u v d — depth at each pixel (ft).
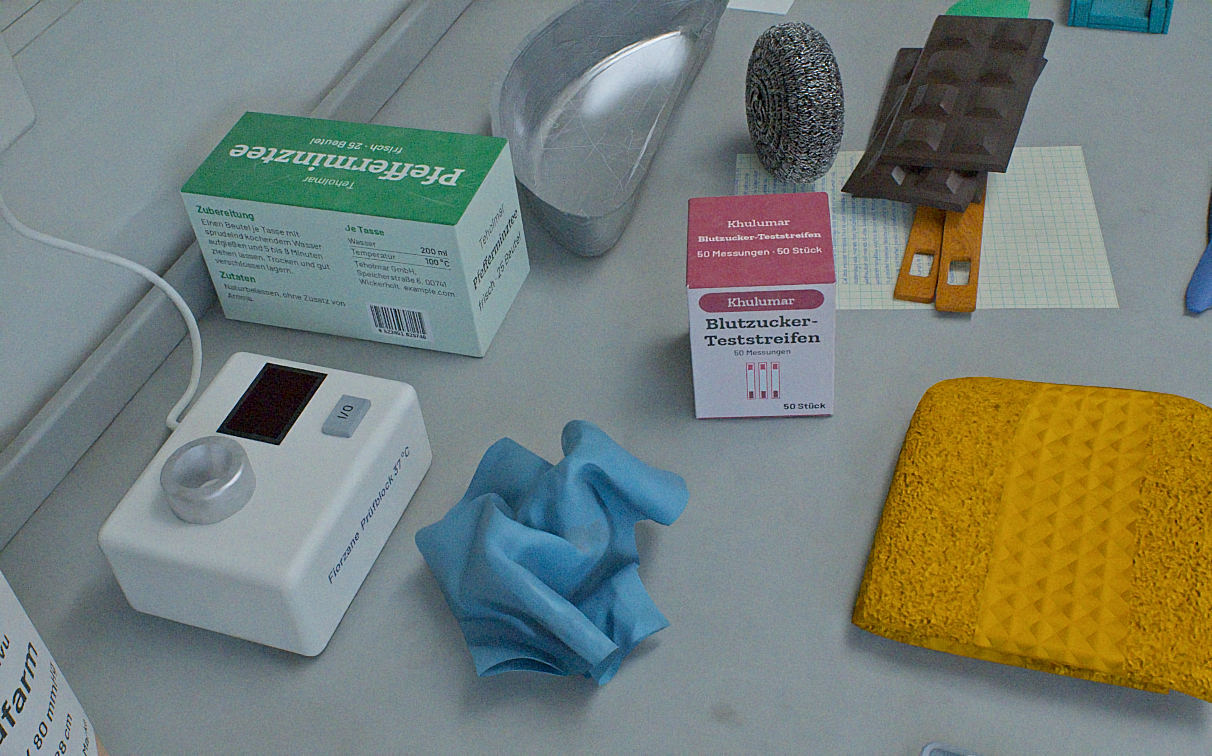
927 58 2.486
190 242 2.404
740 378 1.977
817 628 1.760
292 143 2.201
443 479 2.009
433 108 2.713
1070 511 1.779
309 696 1.766
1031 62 2.419
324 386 1.929
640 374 2.122
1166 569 1.685
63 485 2.080
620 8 2.737
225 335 2.289
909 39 2.714
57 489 2.075
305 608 1.732
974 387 1.933
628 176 2.471
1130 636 1.626
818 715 1.671
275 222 2.123
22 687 1.304
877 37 2.731
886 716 1.661
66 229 2.122
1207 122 2.426
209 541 1.747
